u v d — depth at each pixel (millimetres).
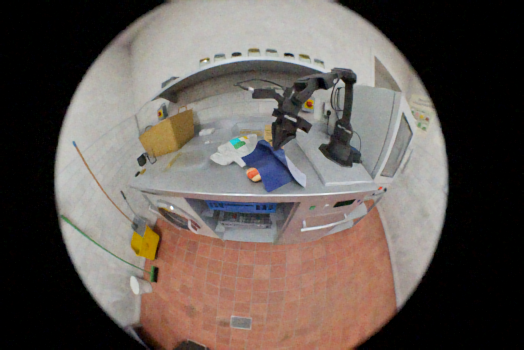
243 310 373
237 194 290
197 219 671
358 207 657
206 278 645
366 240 584
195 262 766
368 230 672
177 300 292
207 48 226
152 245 657
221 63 264
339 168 325
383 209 629
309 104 506
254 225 754
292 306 352
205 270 716
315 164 346
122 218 414
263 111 672
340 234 840
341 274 447
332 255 687
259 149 379
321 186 288
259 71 439
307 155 404
